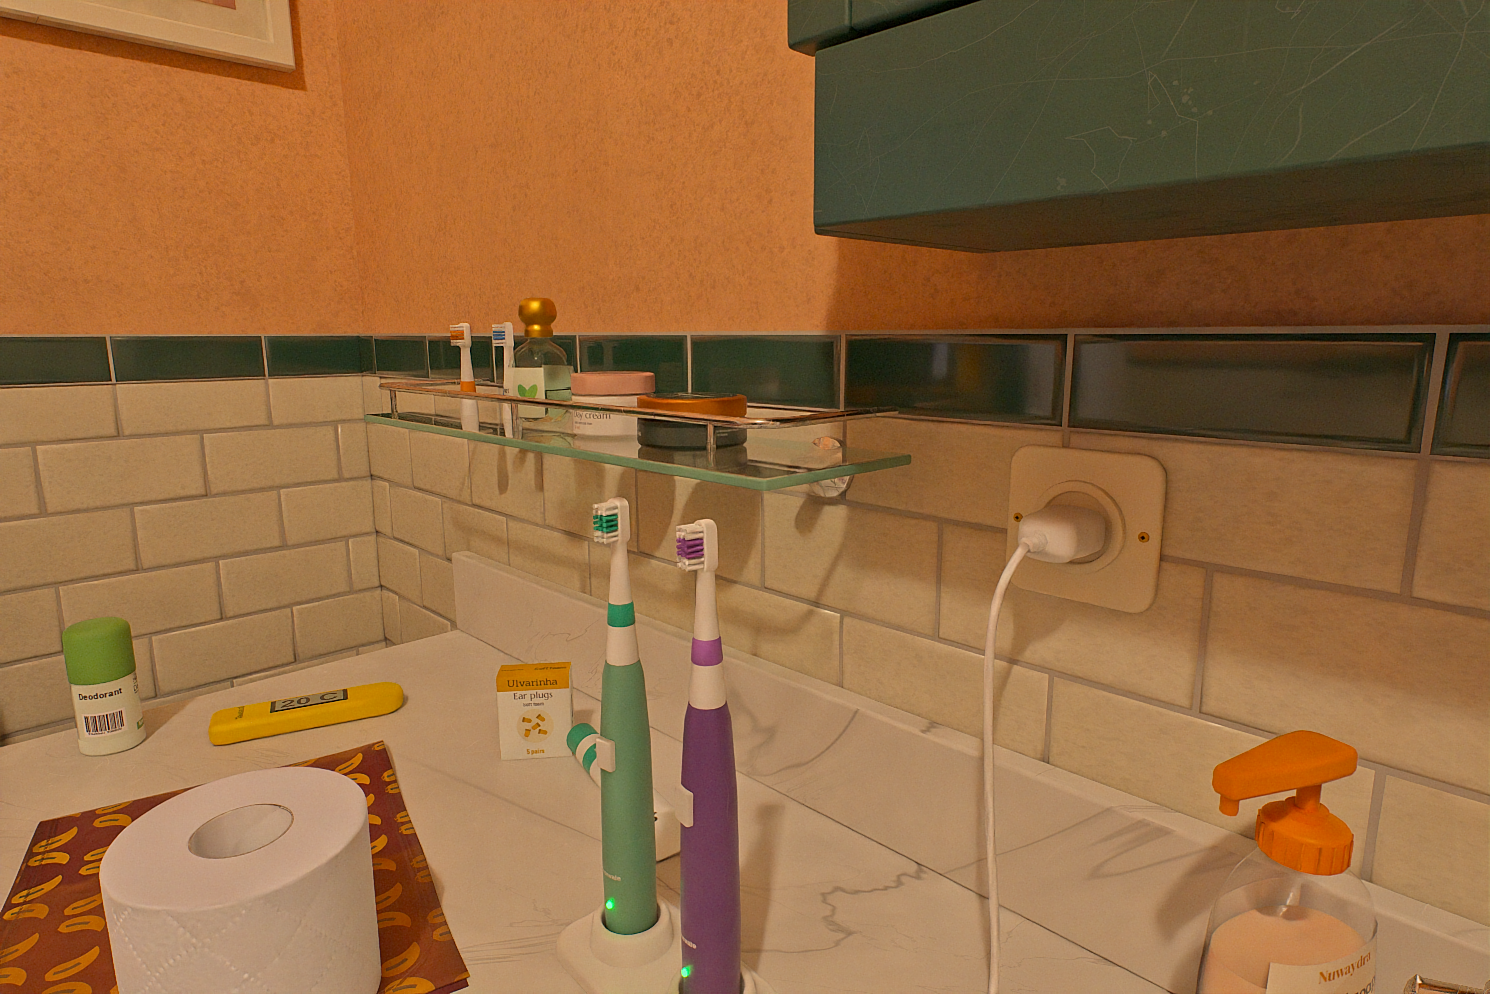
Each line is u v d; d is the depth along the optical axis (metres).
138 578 0.985
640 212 0.697
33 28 0.870
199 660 1.039
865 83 0.336
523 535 0.885
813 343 0.569
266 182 1.031
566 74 0.743
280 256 1.052
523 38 0.781
